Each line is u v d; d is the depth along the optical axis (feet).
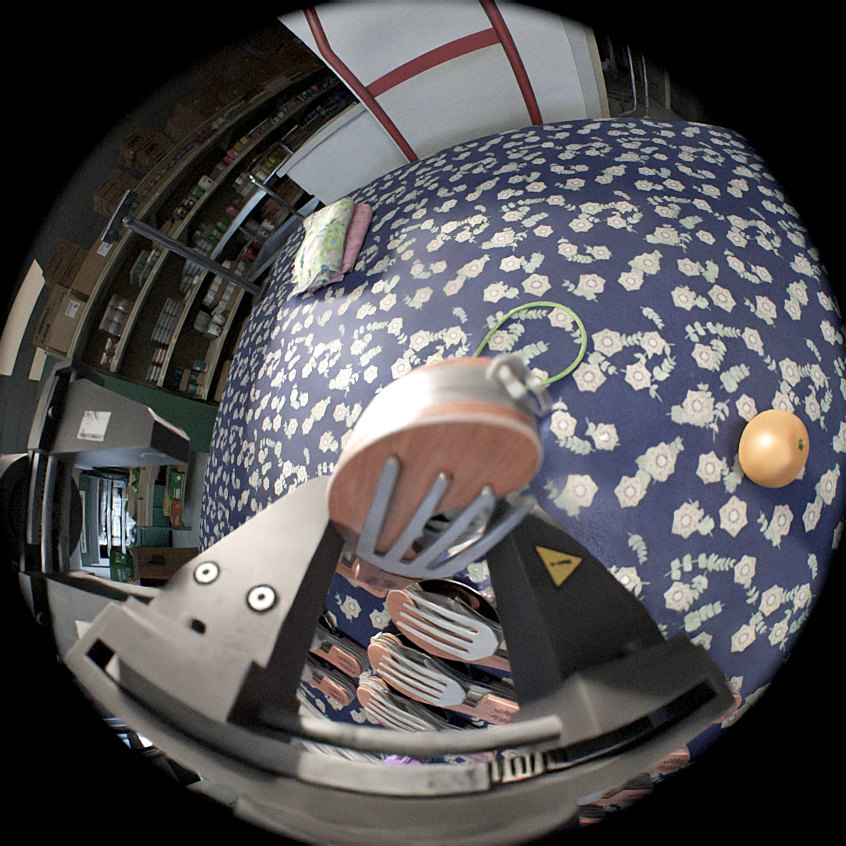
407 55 0.803
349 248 1.146
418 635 0.501
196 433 4.877
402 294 0.933
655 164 0.461
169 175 2.660
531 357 0.636
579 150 0.646
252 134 3.871
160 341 3.897
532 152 0.772
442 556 0.644
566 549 0.225
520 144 0.821
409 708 0.473
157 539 10.713
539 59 0.651
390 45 0.700
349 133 1.741
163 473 12.295
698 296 0.406
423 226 0.983
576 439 0.542
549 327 0.624
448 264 0.852
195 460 9.612
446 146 1.783
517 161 0.804
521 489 0.585
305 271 1.188
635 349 0.497
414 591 0.565
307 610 0.177
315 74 4.540
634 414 0.480
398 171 1.303
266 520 0.224
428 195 1.038
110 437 0.172
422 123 1.534
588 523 0.488
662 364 0.456
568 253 0.625
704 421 0.382
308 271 1.172
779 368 0.260
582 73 0.641
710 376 0.383
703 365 0.395
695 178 0.371
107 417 0.176
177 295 4.722
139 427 0.189
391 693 0.520
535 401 0.611
